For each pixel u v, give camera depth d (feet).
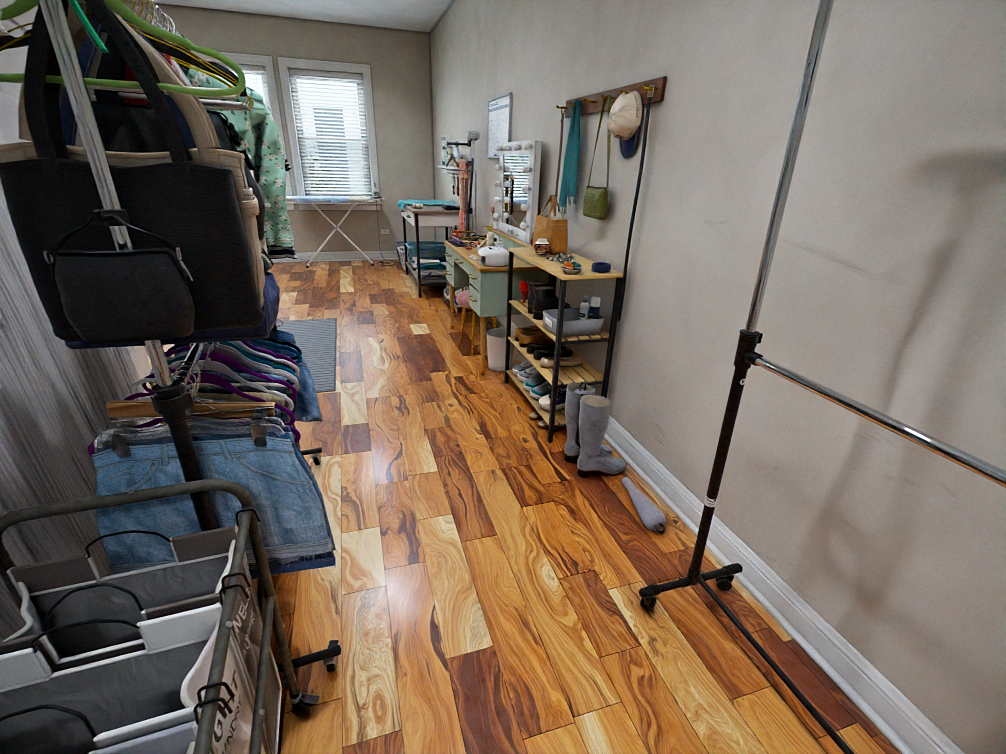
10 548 3.582
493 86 12.834
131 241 2.624
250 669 3.171
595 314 7.870
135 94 3.357
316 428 8.602
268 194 4.525
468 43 14.698
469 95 15.180
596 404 7.245
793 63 4.466
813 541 4.779
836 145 4.158
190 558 3.142
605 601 5.372
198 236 2.965
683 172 6.051
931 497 3.725
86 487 4.657
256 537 3.330
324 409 9.257
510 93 11.513
